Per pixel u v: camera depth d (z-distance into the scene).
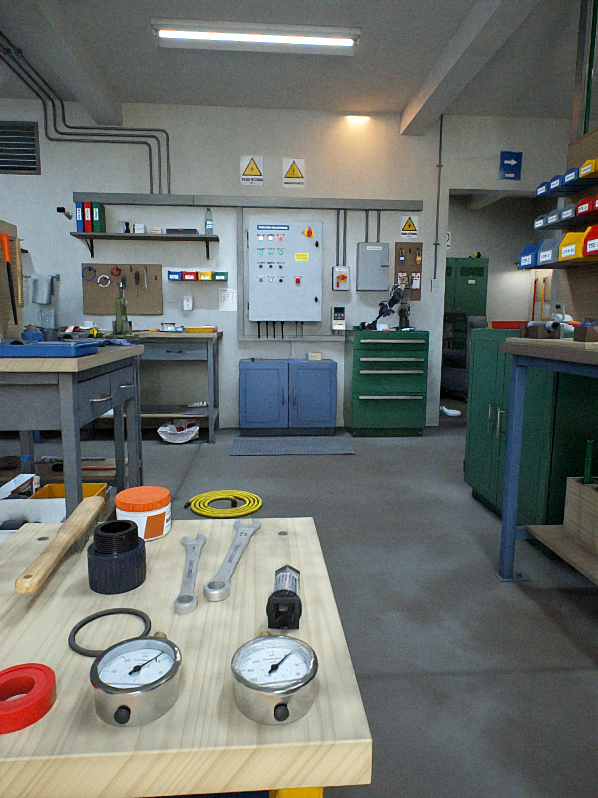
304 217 4.402
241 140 4.280
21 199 4.220
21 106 4.125
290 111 4.277
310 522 0.753
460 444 4.044
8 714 0.363
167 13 2.958
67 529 0.632
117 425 2.423
